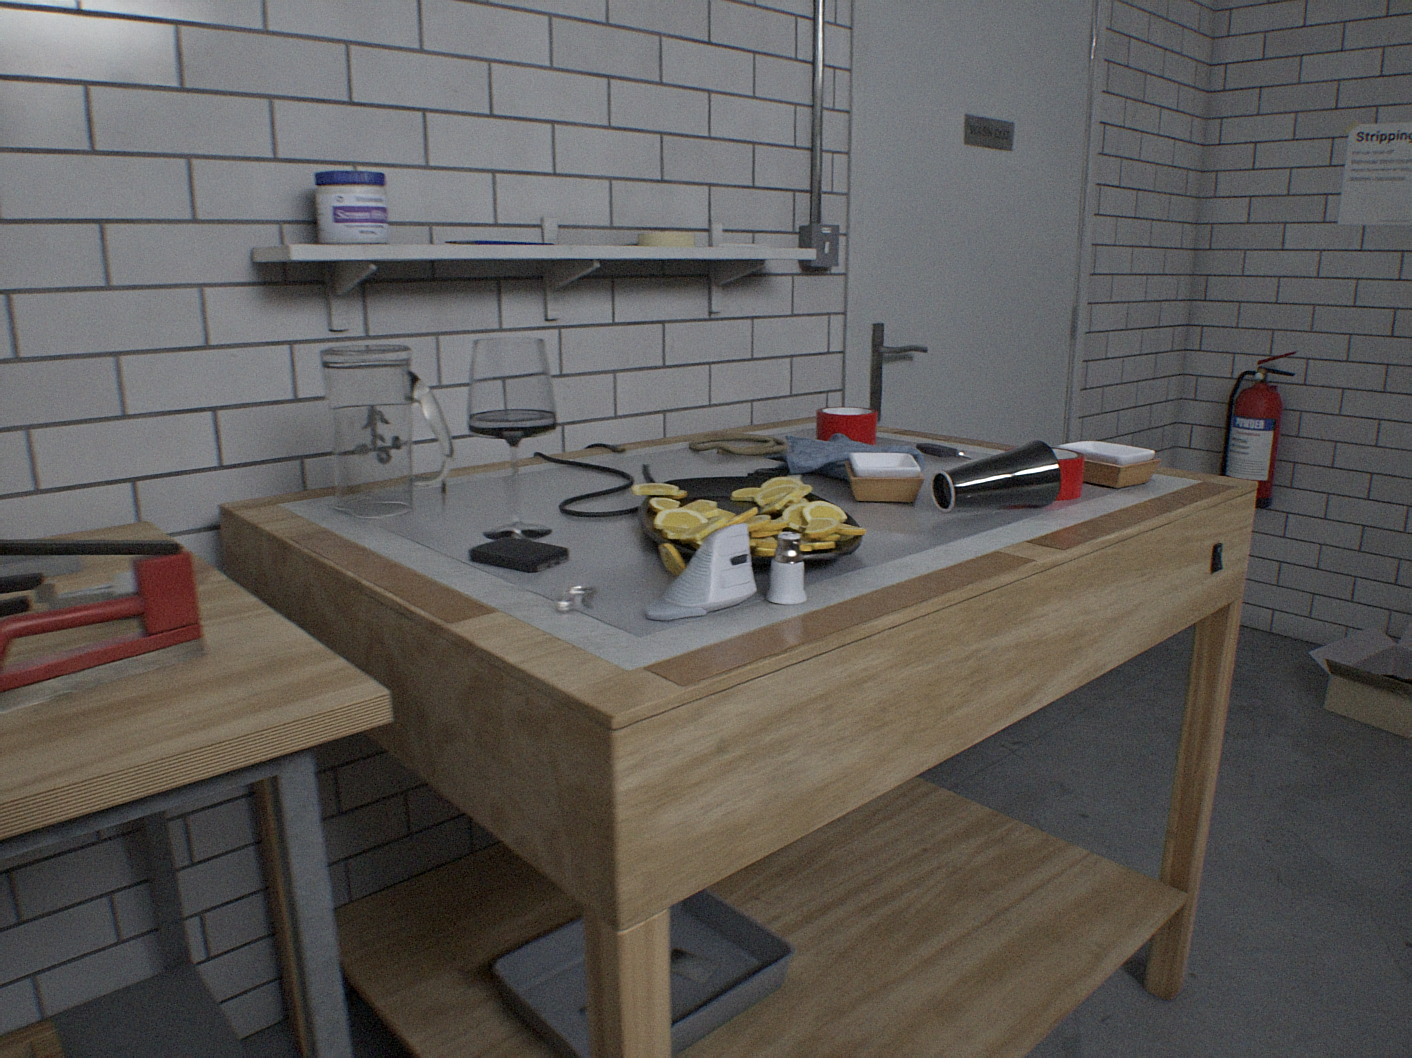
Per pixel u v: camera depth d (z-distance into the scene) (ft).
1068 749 8.525
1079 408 9.962
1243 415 10.511
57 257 4.074
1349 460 10.287
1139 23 9.464
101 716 2.476
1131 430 10.816
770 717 2.723
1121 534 3.948
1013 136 8.392
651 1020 2.632
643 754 2.434
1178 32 10.012
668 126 6.029
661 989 2.635
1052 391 9.566
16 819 2.092
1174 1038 5.241
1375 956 5.818
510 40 5.247
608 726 2.368
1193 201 10.874
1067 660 3.833
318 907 2.794
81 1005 4.332
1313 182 10.085
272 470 4.846
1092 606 3.891
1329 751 8.394
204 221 4.432
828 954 4.900
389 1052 5.194
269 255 4.400
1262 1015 5.382
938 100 7.670
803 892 5.402
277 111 4.547
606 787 2.420
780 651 2.730
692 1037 4.280
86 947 4.637
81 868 4.565
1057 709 9.305
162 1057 4.051
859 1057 4.236
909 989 4.647
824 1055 4.250
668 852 2.555
